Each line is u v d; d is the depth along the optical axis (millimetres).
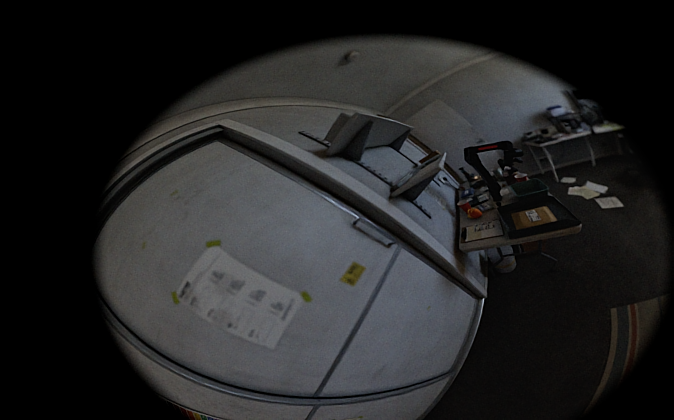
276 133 219
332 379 231
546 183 866
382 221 467
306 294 295
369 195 393
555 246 641
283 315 245
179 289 93
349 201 412
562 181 640
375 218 462
